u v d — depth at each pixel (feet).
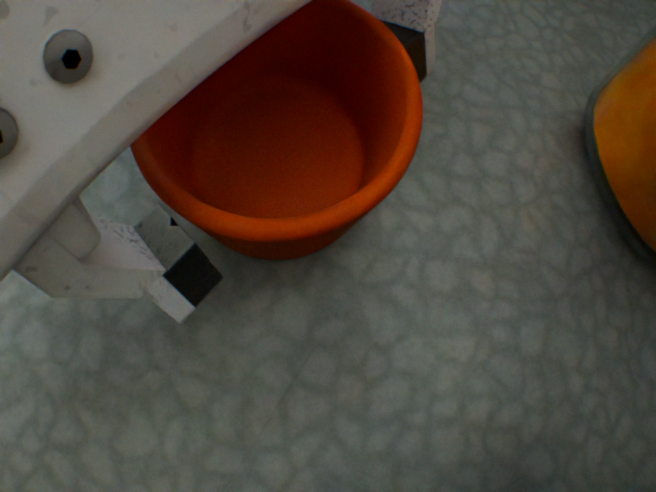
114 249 0.236
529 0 0.516
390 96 0.317
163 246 0.267
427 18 0.316
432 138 0.421
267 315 0.356
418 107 0.283
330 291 0.367
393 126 0.309
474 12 0.491
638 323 0.383
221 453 0.320
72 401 0.318
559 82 0.470
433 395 0.347
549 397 0.353
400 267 0.378
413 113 0.281
